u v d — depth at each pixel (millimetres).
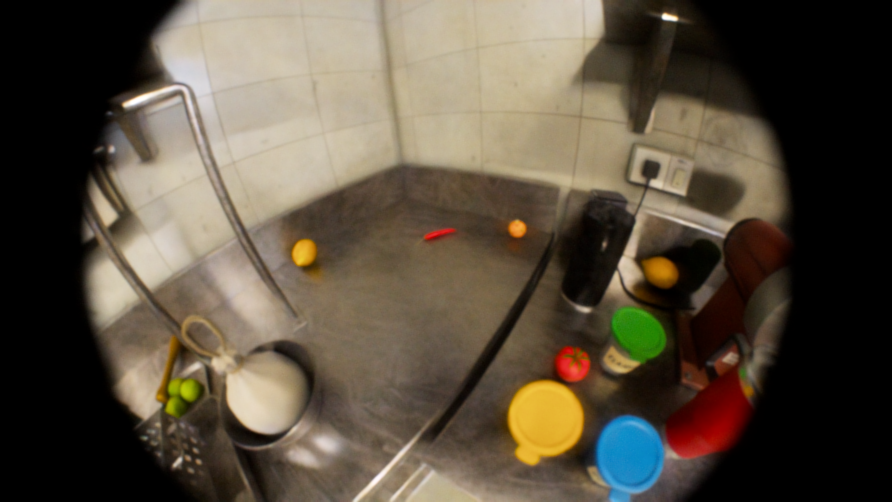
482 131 658
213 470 163
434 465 220
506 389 303
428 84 675
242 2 280
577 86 424
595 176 511
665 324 328
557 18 353
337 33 524
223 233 482
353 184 769
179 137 318
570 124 487
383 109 785
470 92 608
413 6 526
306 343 397
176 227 369
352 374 343
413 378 334
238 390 197
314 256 618
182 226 383
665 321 334
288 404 231
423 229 741
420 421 274
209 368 322
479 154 709
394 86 761
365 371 348
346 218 790
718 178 292
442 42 559
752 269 153
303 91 535
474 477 203
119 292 252
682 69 247
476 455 227
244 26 321
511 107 561
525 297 806
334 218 749
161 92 143
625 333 254
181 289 387
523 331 389
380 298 496
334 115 646
